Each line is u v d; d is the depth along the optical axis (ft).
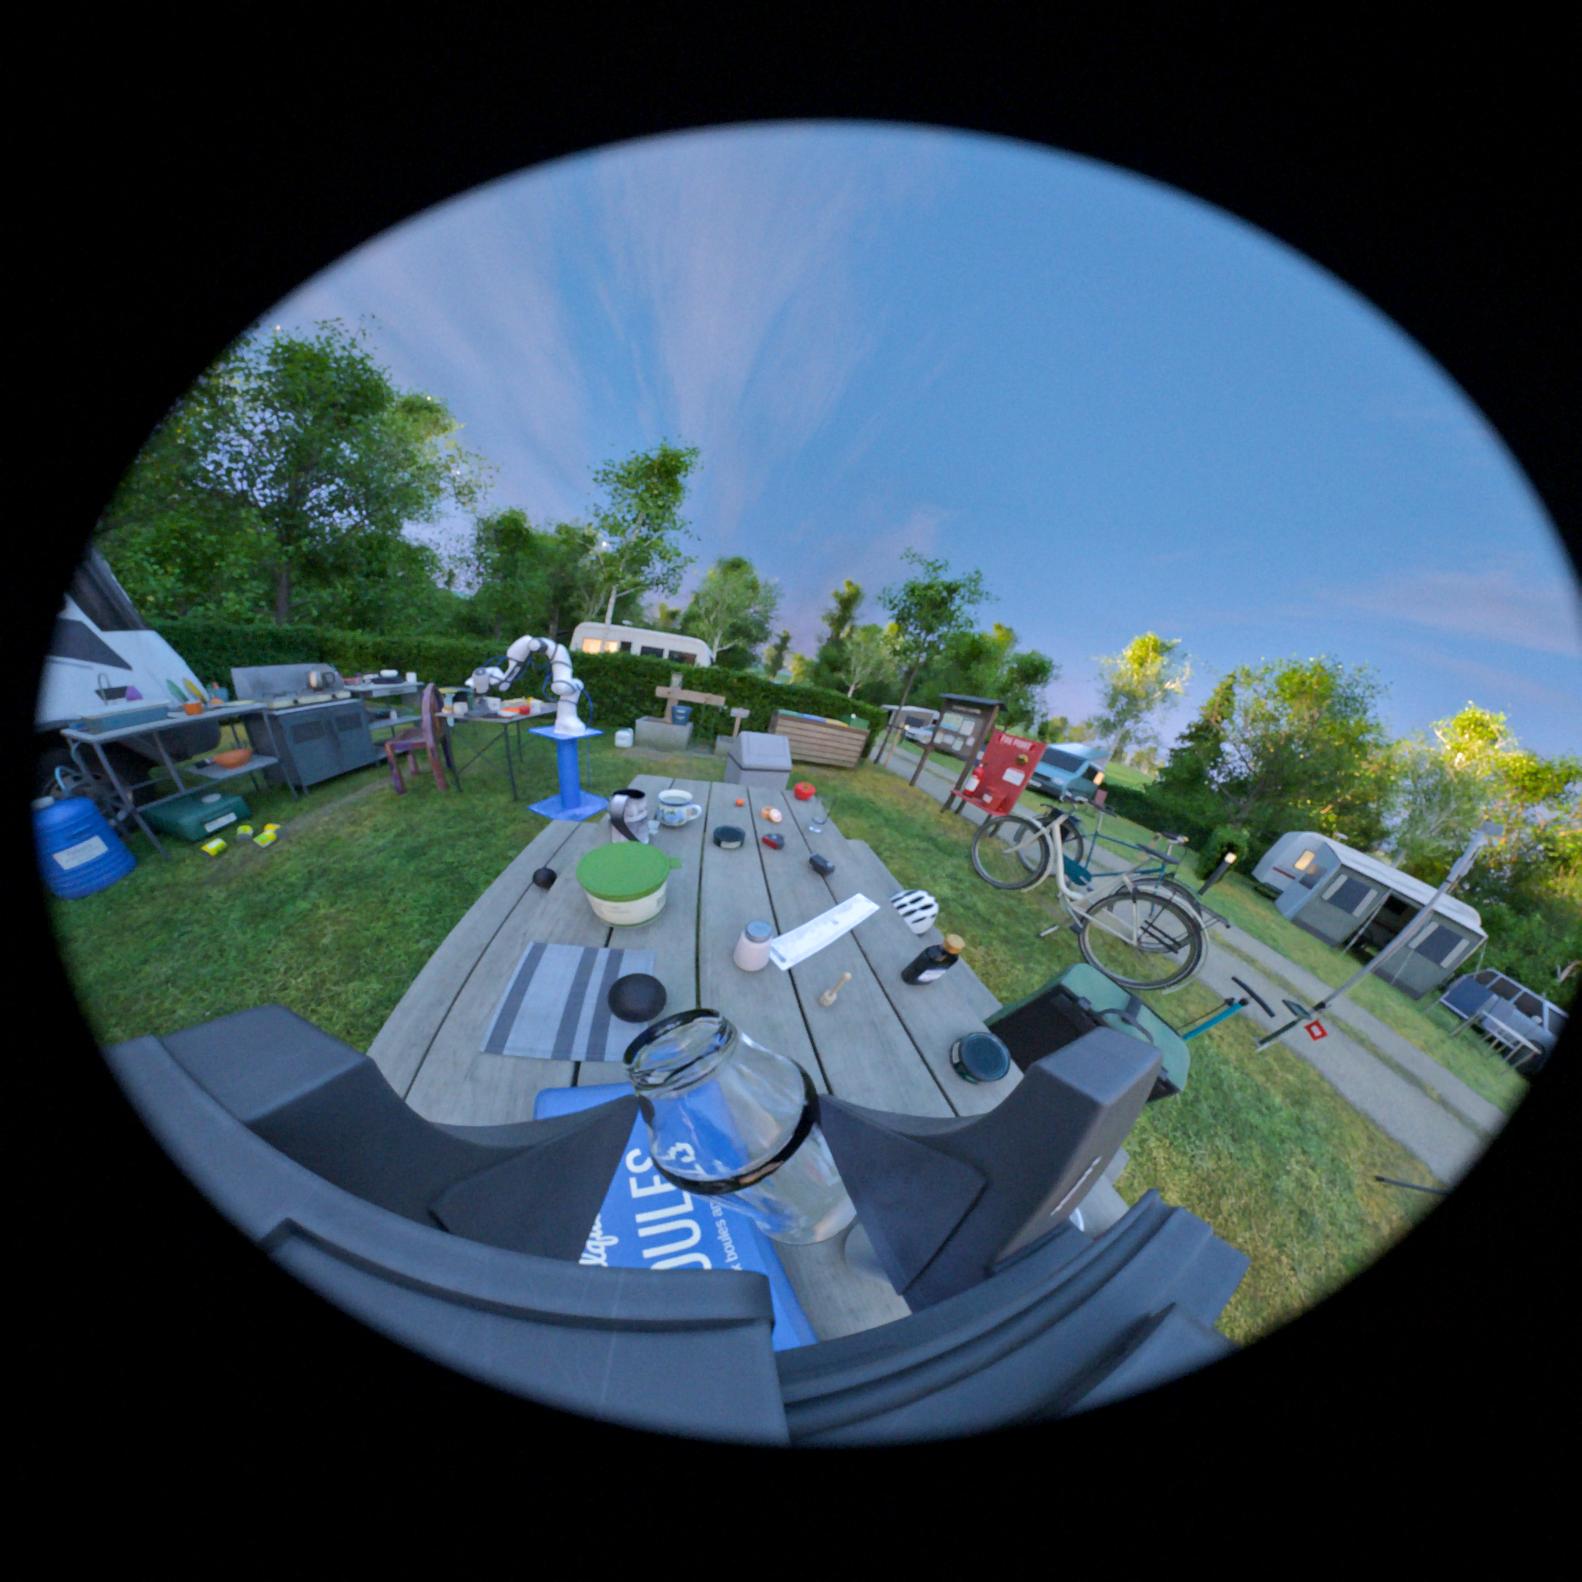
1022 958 3.965
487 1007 0.524
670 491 7.821
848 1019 1.018
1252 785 18.281
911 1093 0.673
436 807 3.353
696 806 2.266
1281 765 13.733
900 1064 0.808
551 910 1.098
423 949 1.394
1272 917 6.524
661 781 3.102
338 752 2.099
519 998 0.623
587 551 52.025
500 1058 0.390
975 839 7.327
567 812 4.997
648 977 0.842
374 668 5.278
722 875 1.866
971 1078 0.705
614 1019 0.728
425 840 2.591
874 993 1.192
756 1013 0.963
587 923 1.126
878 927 1.714
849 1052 0.849
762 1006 1.005
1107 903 3.903
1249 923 5.734
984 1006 1.889
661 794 2.216
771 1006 1.016
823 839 2.769
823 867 2.117
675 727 10.847
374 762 3.252
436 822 3.072
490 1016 0.501
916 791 14.429
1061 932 4.871
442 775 3.753
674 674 11.032
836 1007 1.076
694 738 13.934
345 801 2.059
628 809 1.673
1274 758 14.974
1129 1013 0.855
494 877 2.815
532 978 0.728
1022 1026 1.224
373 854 1.812
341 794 2.087
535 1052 0.471
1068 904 4.562
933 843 8.453
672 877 1.693
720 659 79.423
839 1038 0.912
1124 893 3.660
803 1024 0.957
